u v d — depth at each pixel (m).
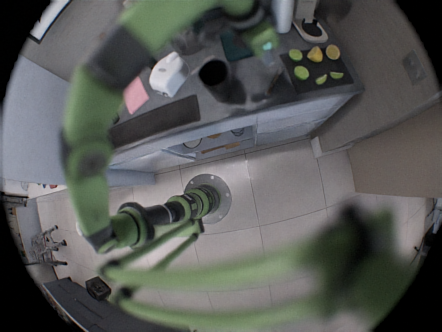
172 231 0.328
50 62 0.419
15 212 1.198
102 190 0.210
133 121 0.587
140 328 0.960
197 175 1.384
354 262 0.053
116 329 0.803
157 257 1.396
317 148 1.182
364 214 0.056
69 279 1.592
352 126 0.669
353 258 0.054
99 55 0.105
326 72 0.476
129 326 0.942
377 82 0.398
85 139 0.134
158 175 1.504
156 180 1.501
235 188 1.359
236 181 1.365
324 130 1.016
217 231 1.334
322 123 0.945
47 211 1.963
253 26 0.203
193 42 0.525
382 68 0.341
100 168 0.169
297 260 0.069
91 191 0.189
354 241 0.055
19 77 0.231
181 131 0.554
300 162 1.288
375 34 0.293
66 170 0.129
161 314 0.094
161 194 1.473
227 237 1.312
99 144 0.150
